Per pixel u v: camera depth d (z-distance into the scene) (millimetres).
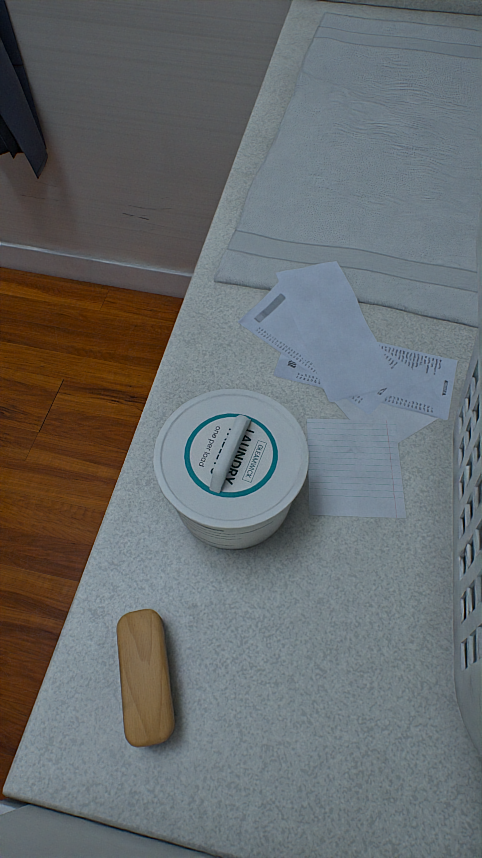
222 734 417
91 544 1411
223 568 479
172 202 1505
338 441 540
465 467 450
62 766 408
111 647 448
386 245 668
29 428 1581
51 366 1689
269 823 390
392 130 773
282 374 580
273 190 718
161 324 1770
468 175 730
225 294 636
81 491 1484
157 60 1186
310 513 503
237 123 1267
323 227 685
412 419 552
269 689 432
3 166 1530
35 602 1340
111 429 1578
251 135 785
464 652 408
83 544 1411
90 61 1221
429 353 593
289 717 422
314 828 389
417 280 639
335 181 728
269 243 671
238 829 389
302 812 393
